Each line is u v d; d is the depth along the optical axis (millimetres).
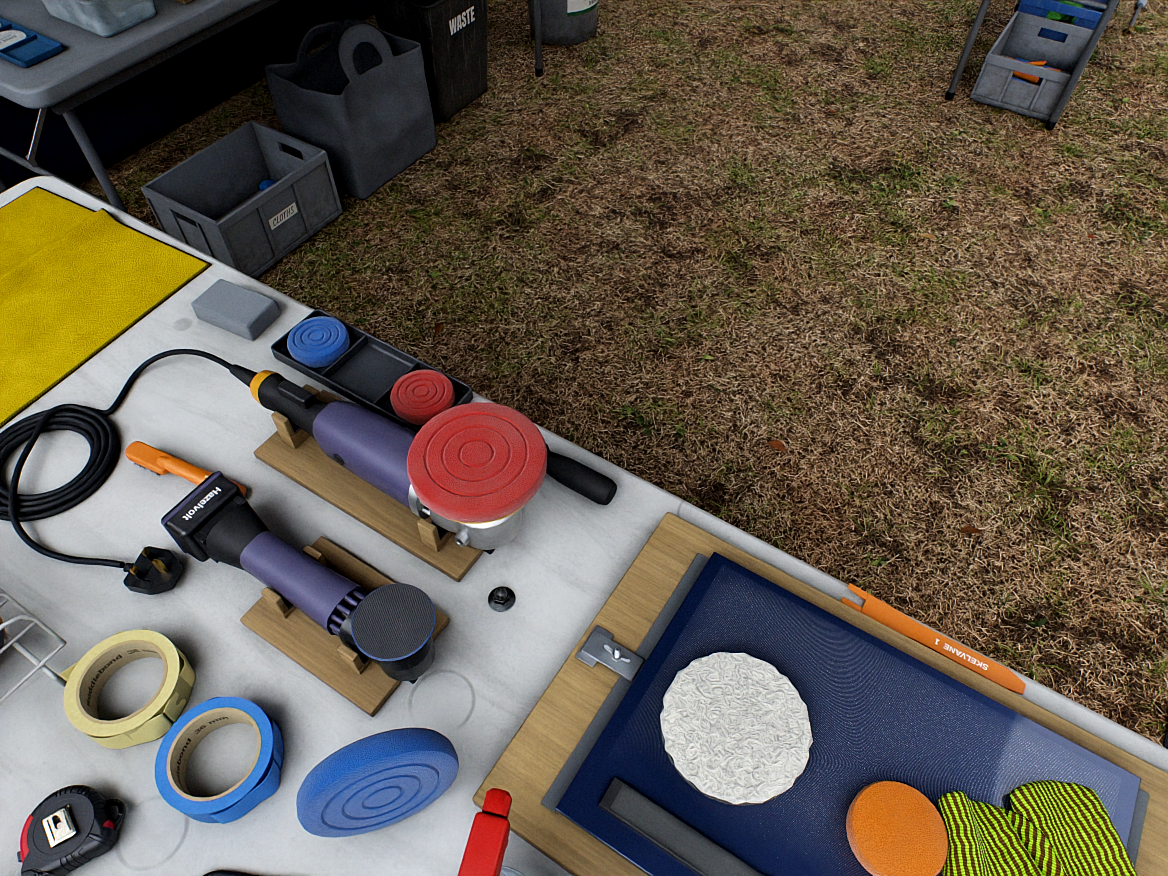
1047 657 1598
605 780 700
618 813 677
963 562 1728
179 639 824
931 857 641
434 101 2702
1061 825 672
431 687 795
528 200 2502
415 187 2539
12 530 902
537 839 689
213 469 955
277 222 2238
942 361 2090
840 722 732
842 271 2306
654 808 679
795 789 697
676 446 1913
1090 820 674
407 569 875
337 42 2482
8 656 812
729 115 2806
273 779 722
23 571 871
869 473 1871
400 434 868
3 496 930
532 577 870
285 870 695
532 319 2177
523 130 2741
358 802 656
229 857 701
